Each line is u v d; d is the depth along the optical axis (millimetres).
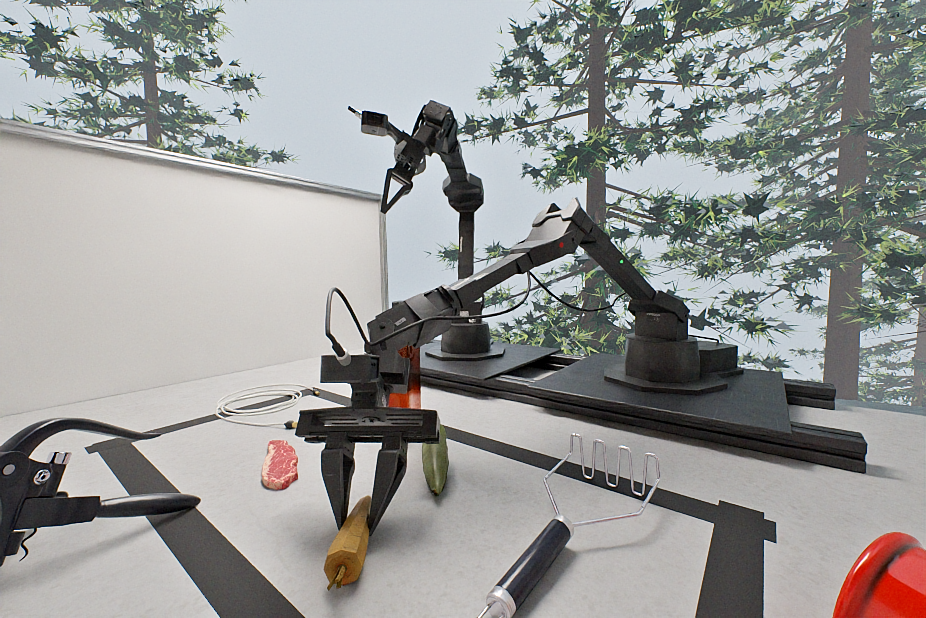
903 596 208
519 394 778
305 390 891
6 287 750
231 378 1014
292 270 1202
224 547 371
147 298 922
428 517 412
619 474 493
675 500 434
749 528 384
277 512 426
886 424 635
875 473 484
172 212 955
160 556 361
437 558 352
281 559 354
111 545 377
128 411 769
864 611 214
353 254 1377
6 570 347
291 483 486
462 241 1064
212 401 823
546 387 718
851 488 452
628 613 291
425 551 361
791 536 372
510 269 554
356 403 408
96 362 855
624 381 715
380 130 711
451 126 765
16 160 755
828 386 712
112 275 871
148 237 920
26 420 729
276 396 850
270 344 1155
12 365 759
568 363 1013
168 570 343
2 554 321
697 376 714
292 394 838
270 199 1142
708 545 362
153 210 926
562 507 425
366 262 1423
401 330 442
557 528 348
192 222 989
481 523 400
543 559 319
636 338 746
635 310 765
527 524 397
